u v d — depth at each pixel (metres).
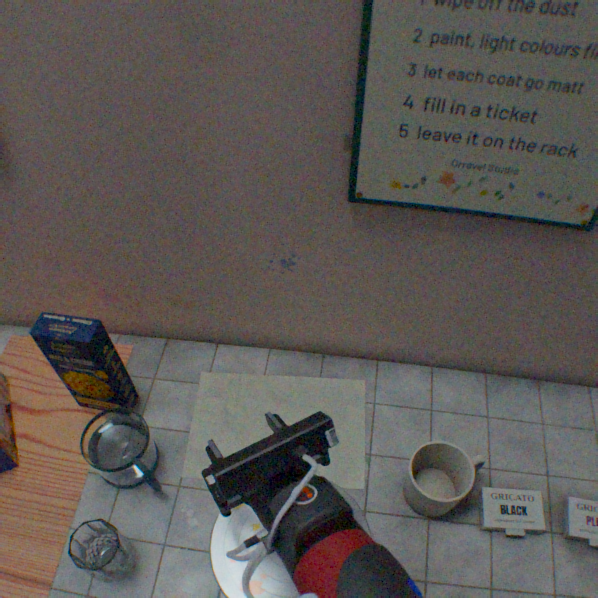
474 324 0.814
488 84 0.482
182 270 0.809
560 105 0.486
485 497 0.780
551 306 0.749
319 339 0.913
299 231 0.707
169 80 0.536
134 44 0.504
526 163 0.550
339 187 0.634
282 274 0.786
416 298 0.786
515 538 0.767
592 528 0.748
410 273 0.743
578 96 0.474
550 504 0.791
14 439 0.867
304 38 0.480
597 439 0.845
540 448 0.840
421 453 0.771
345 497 0.678
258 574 0.631
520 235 0.649
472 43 0.451
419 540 0.771
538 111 0.496
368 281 0.771
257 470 0.476
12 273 0.867
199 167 0.636
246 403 0.897
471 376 0.915
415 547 0.766
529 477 0.815
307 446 0.489
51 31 0.500
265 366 0.936
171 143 0.609
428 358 0.911
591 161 0.531
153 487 0.790
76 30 0.497
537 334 0.808
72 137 0.614
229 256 0.769
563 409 0.876
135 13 0.477
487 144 0.539
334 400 0.896
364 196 0.629
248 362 0.941
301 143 0.587
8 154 0.646
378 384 0.911
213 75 0.526
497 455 0.837
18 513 0.805
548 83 0.470
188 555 0.769
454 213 0.630
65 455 0.856
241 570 0.634
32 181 0.683
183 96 0.552
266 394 0.905
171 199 0.687
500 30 0.437
